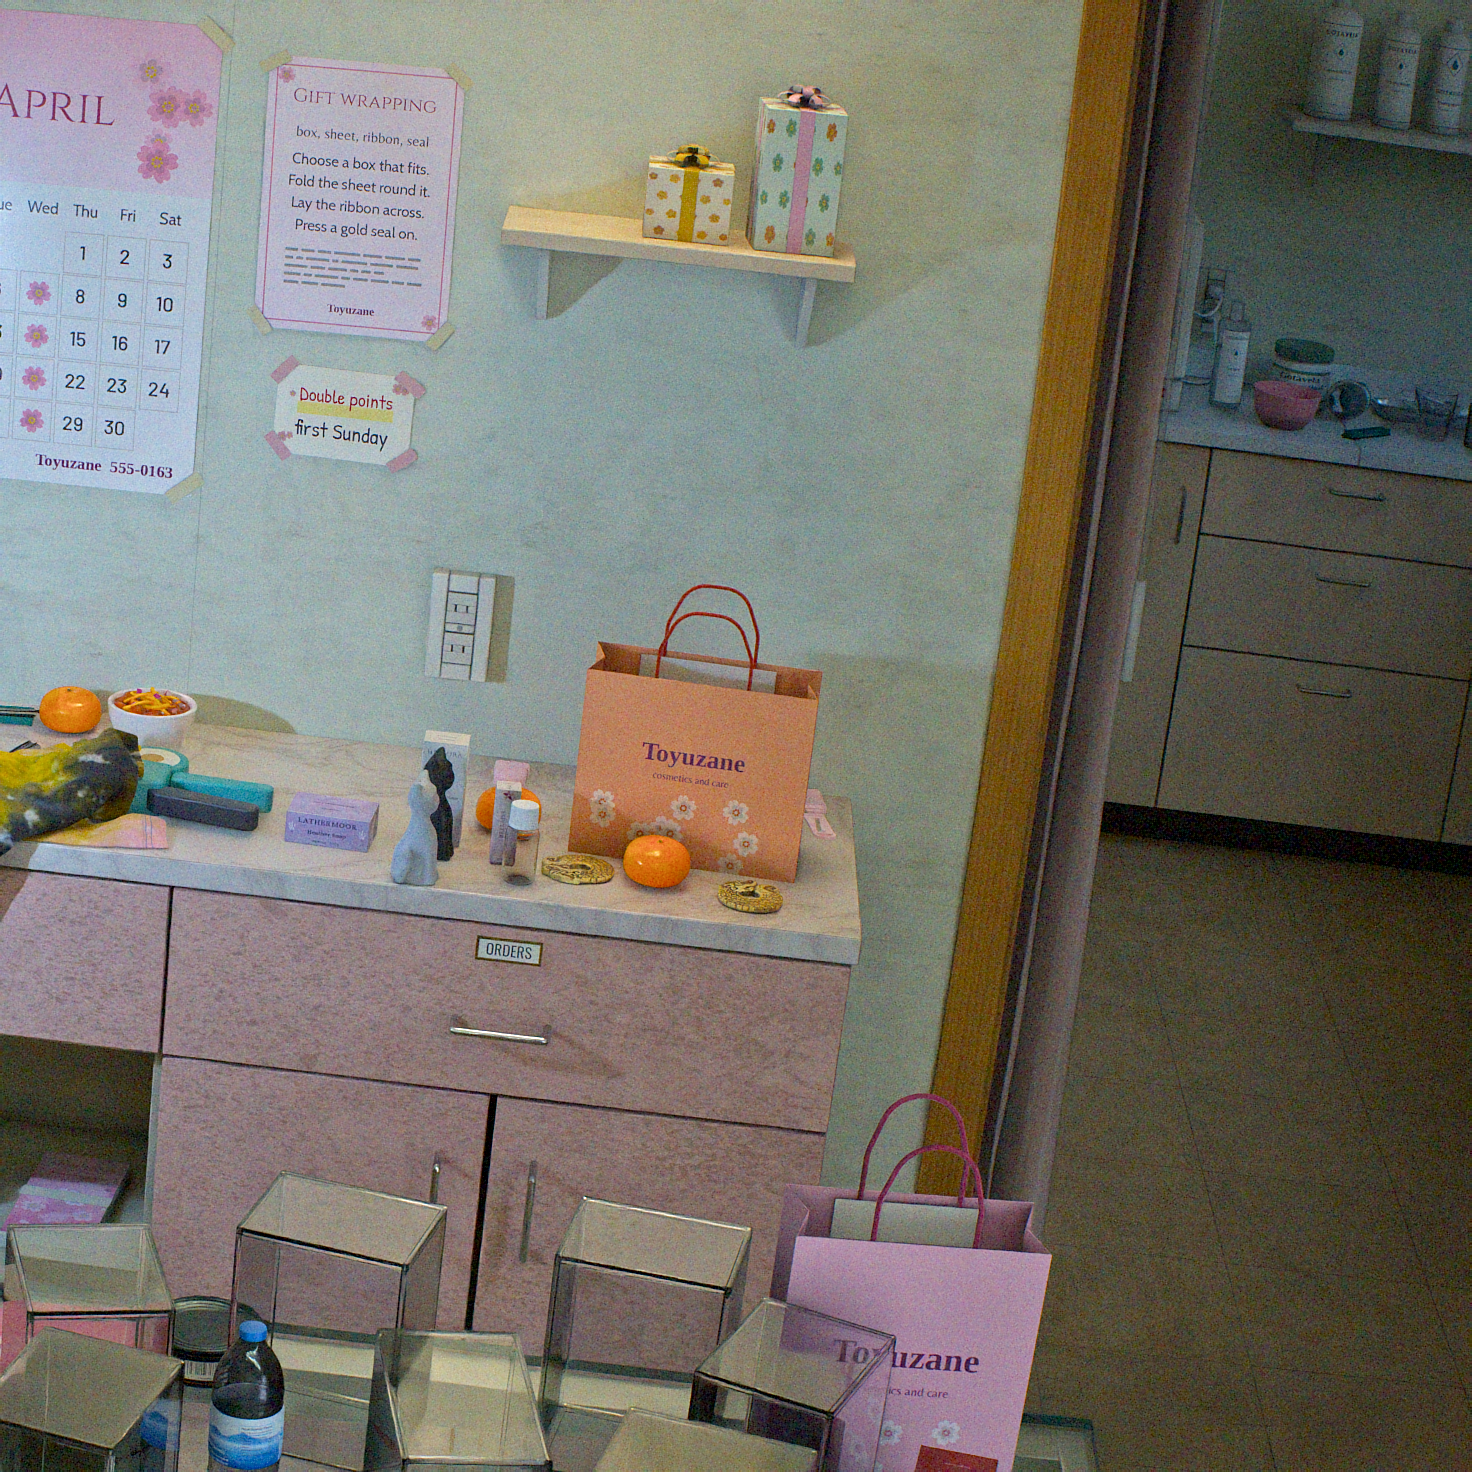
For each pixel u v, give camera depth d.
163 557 3.976
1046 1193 4.335
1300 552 6.263
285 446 3.910
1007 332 3.758
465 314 3.832
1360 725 6.361
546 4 3.700
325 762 3.947
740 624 3.915
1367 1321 4.813
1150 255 3.901
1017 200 3.706
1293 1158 5.296
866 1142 4.115
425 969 3.657
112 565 3.987
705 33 3.688
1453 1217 5.137
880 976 4.040
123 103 3.796
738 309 3.790
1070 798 4.133
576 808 3.729
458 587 3.919
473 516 3.912
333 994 3.680
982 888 3.974
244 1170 3.766
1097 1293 4.848
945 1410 2.469
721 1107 3.668
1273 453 6.195
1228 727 6.398
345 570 3.954
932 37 3.656
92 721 3.961
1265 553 6.273
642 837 3.675
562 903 3.611
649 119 3.729
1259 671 6.352
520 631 3.952
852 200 3.730
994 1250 2.422
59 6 3.769
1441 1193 5.211
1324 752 6.389
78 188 3.836
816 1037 3.626
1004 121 3.677
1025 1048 4.259
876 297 3.764
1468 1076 5.629
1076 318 3.731
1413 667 6.308
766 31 3.679
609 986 3.637
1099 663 4.051
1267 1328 4.778
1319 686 6.346
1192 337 6.585
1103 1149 5.284
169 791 3.736
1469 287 6.472
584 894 3.637
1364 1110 5.478
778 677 3.738
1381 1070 5.629
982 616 3.874
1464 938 6.204
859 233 3.742
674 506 3.877
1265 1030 5.750
